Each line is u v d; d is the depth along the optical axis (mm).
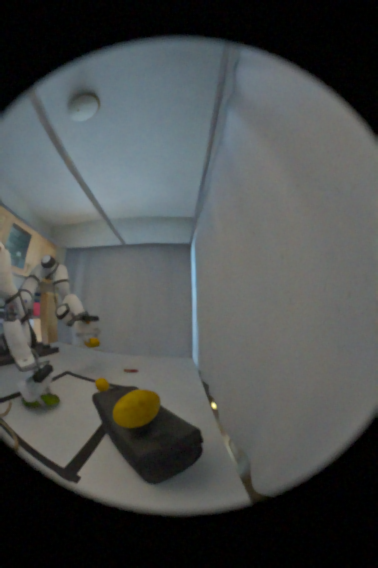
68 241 2172
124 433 141
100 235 2222
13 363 342
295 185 123
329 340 83
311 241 116
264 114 123
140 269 1262
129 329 1157
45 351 635
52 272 746
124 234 2243
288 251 167
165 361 982
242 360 281
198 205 766
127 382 605
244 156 247
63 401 301
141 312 1173
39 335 1345
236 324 332
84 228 2241
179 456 120
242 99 151
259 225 254
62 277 763
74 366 650
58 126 521
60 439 115
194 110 683
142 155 1174
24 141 417
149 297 1200
